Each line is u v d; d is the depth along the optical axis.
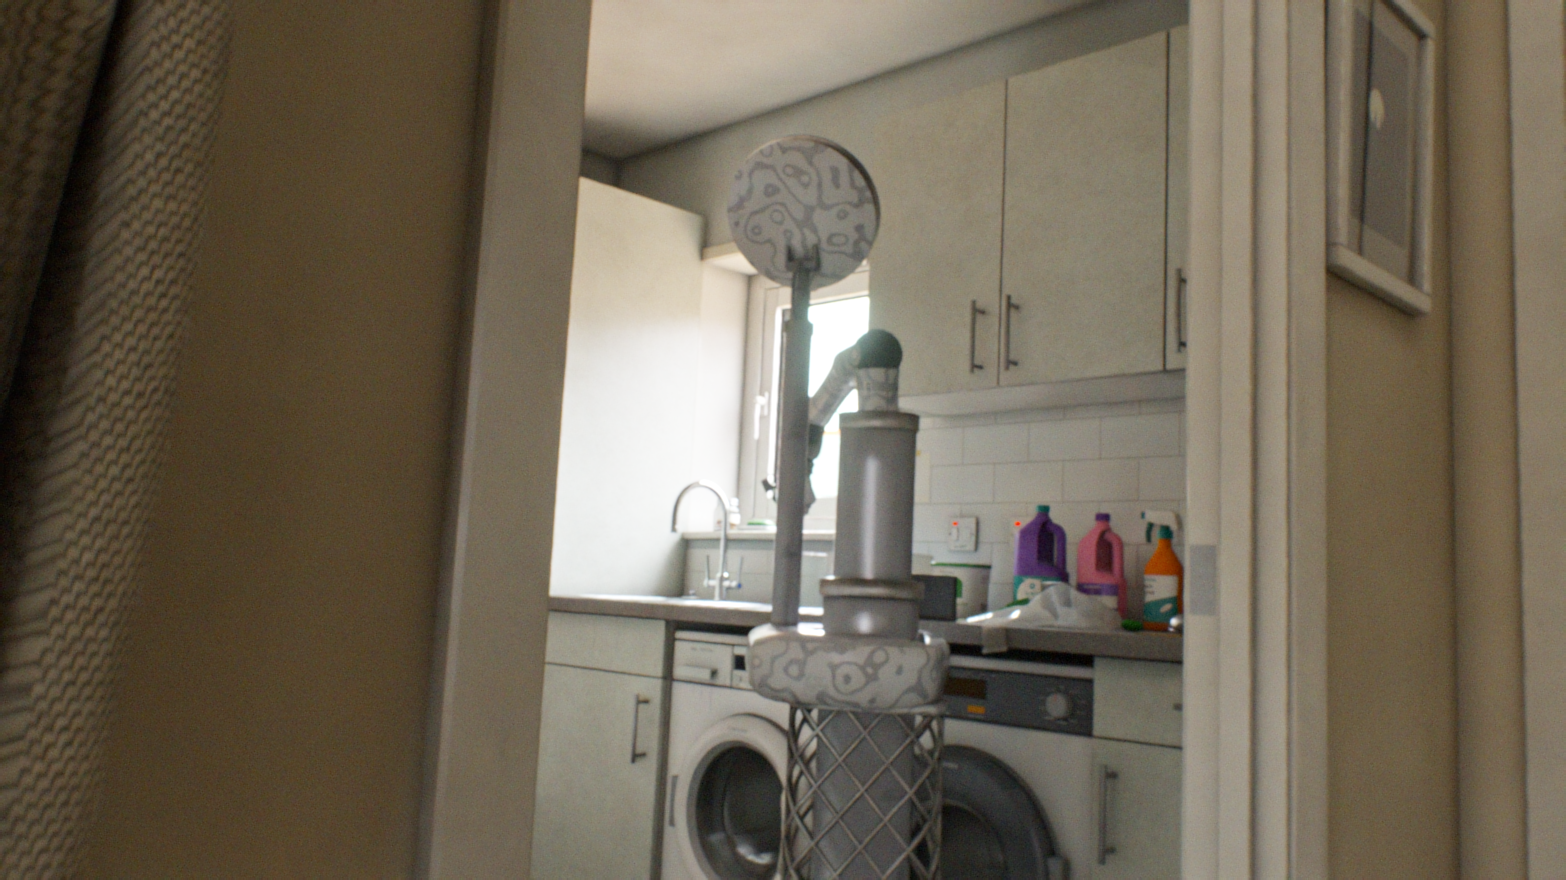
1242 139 1.275
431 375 0.566
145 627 0.474
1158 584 2.636
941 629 2.450
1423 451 1.495
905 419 2.084
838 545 2.079
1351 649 1.306
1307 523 1.218
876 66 3.560
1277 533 1.211
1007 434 3.135
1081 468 2.973
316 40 0.535
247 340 0.508
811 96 3.800
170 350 0.349
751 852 3.099
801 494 2.213
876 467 2.078
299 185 0.526
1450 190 1.615
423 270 0.565
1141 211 2.578
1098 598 2.722
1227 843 1.198
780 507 2.210
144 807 0.471
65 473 0.333
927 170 3.004
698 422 4.012
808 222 2.252
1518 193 1.543
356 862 0.529
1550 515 1.476
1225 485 1.243
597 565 3.701
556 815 3.316
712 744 2.909
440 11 0.579
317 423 0.527
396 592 0.548
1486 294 1.570
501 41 0.584
